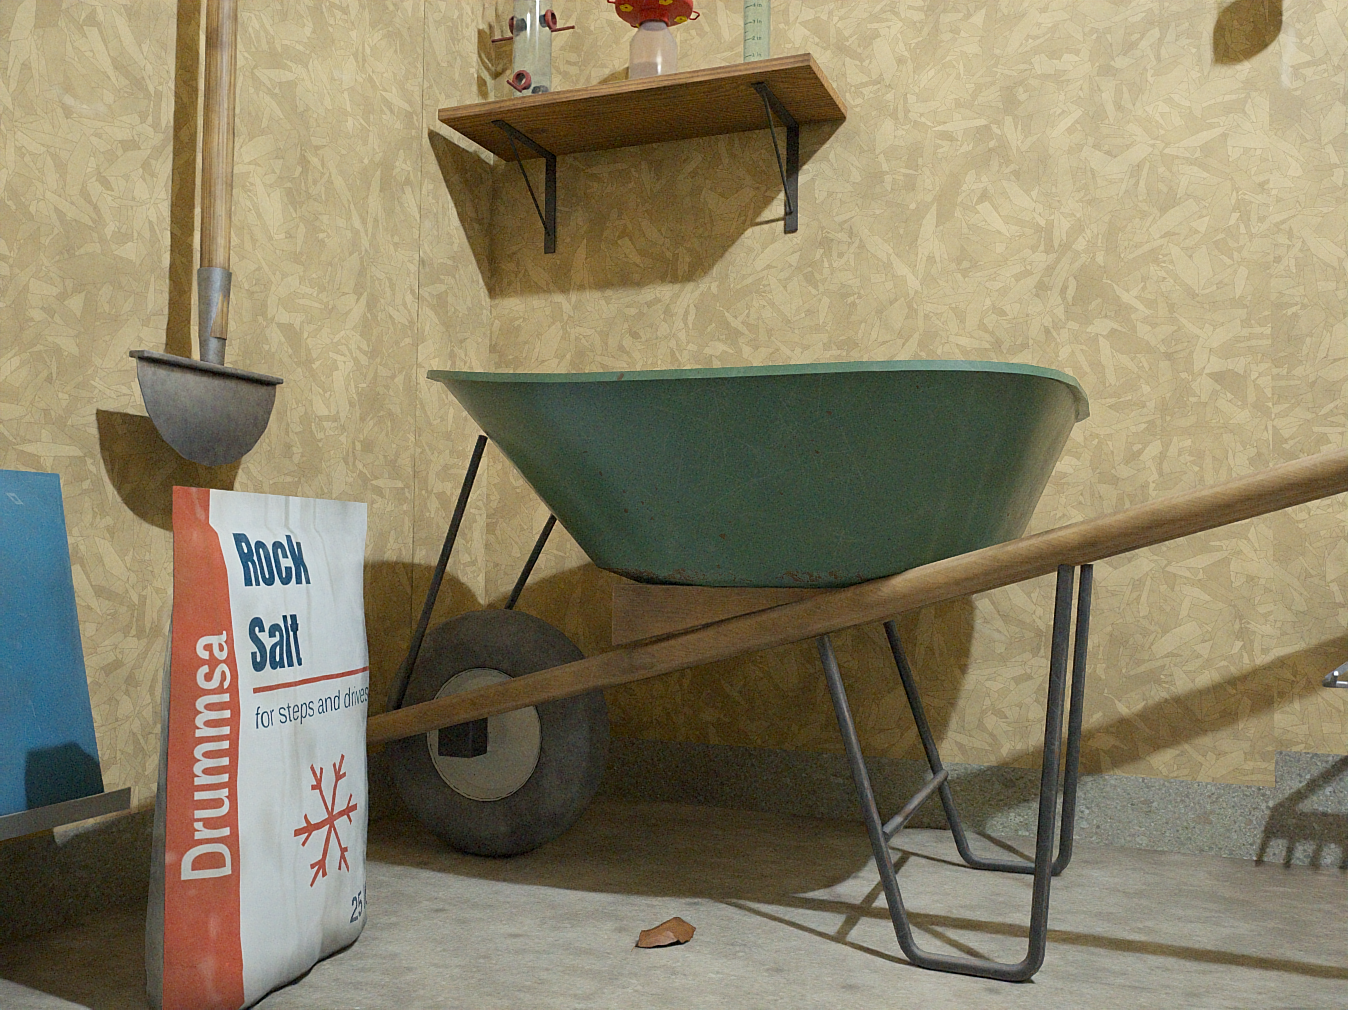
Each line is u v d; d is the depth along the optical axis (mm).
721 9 1956
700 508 1249
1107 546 1108
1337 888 1468
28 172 1235
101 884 1317
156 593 1392
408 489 1866
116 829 1337
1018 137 1767
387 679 1812
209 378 1370
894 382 1126
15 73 1222
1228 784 1623
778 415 1172
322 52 1676
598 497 1308
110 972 1126
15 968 1134
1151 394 1682
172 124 1418
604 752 1531
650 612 1333
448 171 1976
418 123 1895
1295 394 1614
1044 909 1119
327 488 1682
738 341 1920
